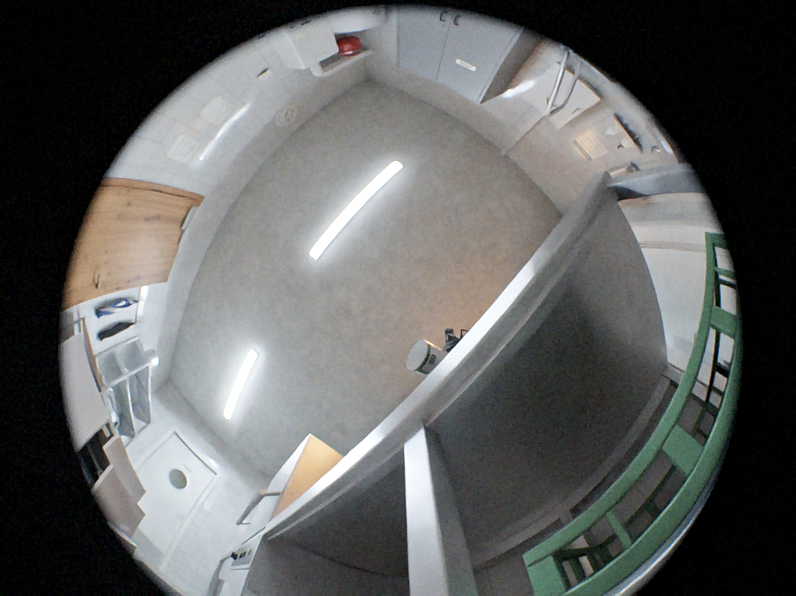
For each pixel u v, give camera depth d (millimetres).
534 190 1725
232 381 2282
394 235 1901
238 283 1968
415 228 1885
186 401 2395
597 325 314
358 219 1851
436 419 299
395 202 1810
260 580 291
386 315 2103
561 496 458
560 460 404
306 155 1606
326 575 463
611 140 459
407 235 1903
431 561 116
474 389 288
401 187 1766
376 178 1733
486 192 1767
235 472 2329
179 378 2284
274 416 2407
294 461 909
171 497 1145
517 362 330
